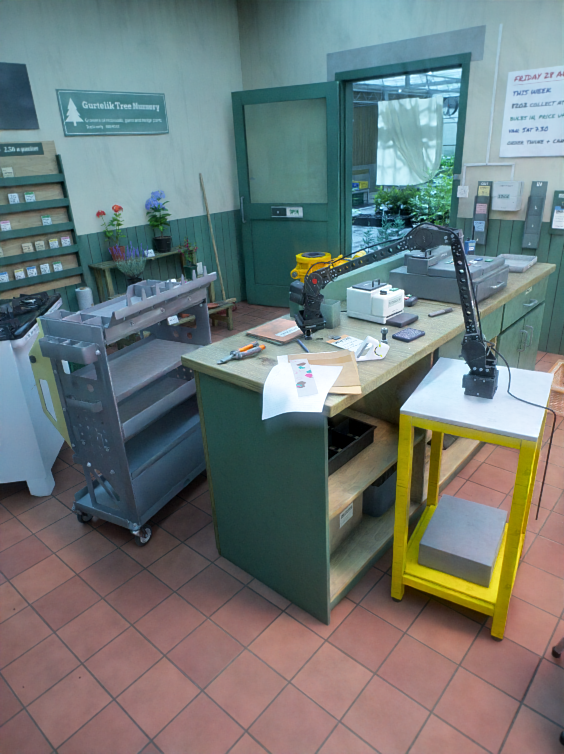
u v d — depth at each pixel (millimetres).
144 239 4776
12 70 3646
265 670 1735
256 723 1577
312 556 1801
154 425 2582
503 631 1762
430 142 11267
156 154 4665
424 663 1731
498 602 1728
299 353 1855
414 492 2303
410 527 2340
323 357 1786
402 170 11927
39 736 1571
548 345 4101
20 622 1961
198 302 2409
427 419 1611
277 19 4712
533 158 3735
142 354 2482
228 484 2002
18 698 1685
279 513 1844
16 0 3579
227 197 5402
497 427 1512
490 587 1822
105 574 2164
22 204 3842
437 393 1731
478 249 4211
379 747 1498
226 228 5490
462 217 4210
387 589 2023
